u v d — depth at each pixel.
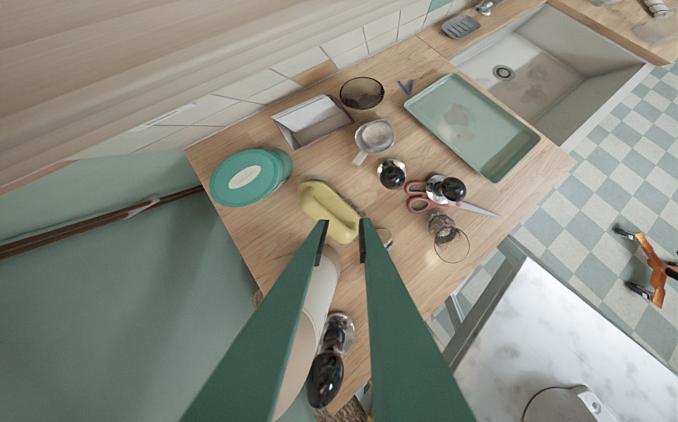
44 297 0.421
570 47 0.863
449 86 0.572
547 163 0.494
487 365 0.370
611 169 1.304
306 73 0.478
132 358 0.445
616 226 1.159
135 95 0.053
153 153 0.426
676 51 0.688
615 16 0.751
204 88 0.066
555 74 0.915
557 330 0.396
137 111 0.058
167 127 0.359
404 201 0.440
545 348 0.384
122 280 0.517
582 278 1.044
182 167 0.578
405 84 0.571
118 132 0.061
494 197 0.453
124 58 0.053
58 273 0.454
